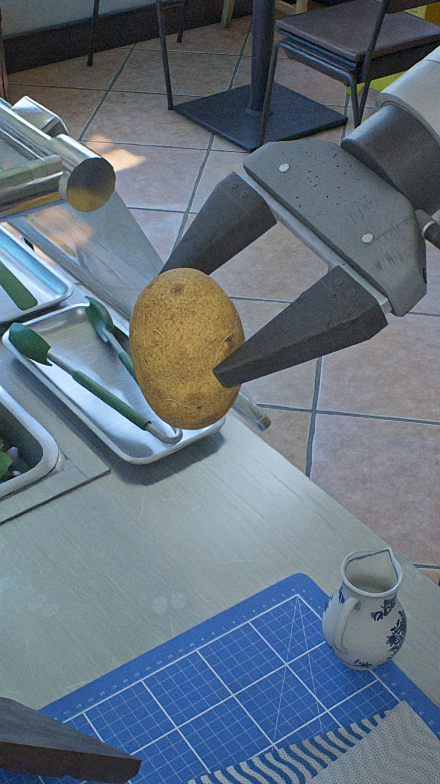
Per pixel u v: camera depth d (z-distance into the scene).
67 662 0.793
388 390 2.461
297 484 0.952
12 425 1.026
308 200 0.540
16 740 0.597
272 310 2.726
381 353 2.579
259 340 0.512
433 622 0.827
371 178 0.531
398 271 0.494
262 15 3.449
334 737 0.740
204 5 4.416
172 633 0.816
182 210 3.155
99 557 0.878
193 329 0.507
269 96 3.277
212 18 4.476
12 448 1.011
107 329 1.103
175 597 0.845
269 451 0.988
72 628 0.818
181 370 0.518
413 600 0.845
